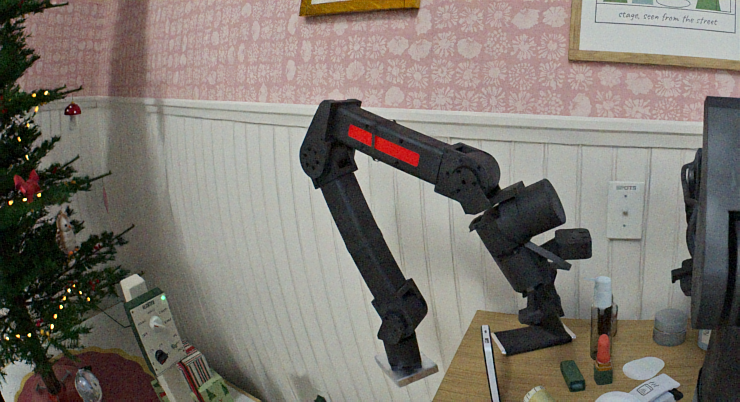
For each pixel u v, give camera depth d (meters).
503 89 0.773
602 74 0.786
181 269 0.701
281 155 0.733
